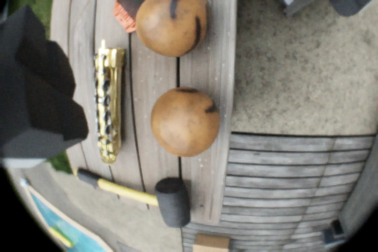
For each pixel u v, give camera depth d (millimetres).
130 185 366
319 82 893
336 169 952
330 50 841
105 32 299
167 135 205
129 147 339
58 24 324
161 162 329
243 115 1026
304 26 851
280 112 977
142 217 1443
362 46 778
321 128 938
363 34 760
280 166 1034
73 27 314
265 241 1212
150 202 318
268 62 937
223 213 1214
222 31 258
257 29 913
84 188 1576
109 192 394
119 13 278
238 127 1047
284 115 975
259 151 1047
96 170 384
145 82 300
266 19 891
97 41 306
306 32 855
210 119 212
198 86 283
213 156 303
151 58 289
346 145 908
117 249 1891
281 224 1135
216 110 232
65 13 313
